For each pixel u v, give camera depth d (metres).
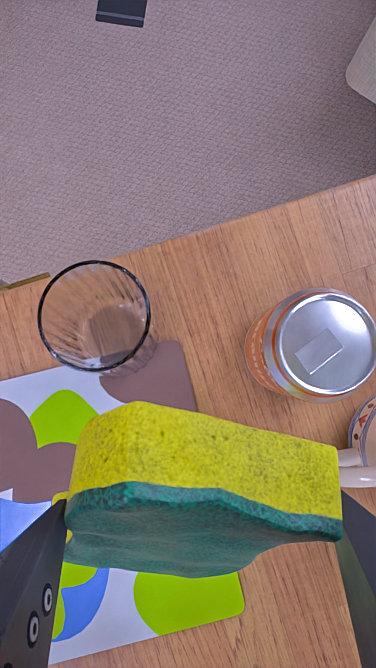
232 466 0.138
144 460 0.130
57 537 0.160
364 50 1.117
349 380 0.291
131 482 0.126
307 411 0.408
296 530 0.138
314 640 0.396
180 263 0.414
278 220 0.417
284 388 0.302
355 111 1.397
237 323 0.411
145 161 1.380
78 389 0.404
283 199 1.378
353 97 1.399
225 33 1.406
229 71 1.399
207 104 1.393
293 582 0.399
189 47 1.402
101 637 0.392
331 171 1.385
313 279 0.414
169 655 0.394
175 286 0.413
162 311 0.411
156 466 0.130
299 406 0.408
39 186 1.372
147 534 0.155
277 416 0.407
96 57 1.397
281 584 0.399
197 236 0.415
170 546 0.171
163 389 0.405
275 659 0.395
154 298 0.412
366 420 0.377
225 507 0.132
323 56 1.406
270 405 0.408
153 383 0.405
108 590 0.394
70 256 1.361
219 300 0.412
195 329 0.411
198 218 1.372
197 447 0.137
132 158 1.380
